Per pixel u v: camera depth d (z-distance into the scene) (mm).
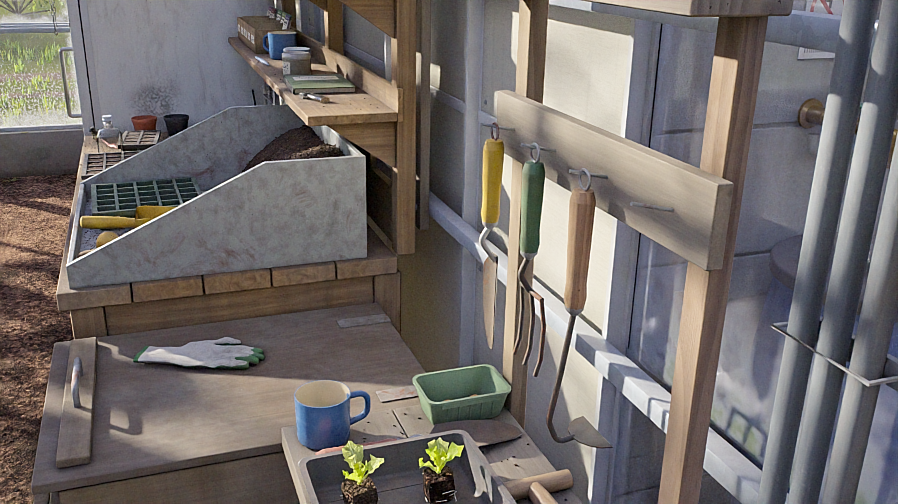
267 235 1867
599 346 1324
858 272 737
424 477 1176
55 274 4072
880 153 700
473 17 1764
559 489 1205
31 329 3508
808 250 776
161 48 3077
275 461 1432
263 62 2486
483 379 1452
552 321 1449
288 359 1698
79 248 1950
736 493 1016
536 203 1119
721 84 818
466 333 2018
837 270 745
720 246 833
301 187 1858
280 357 1706
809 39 833
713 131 836
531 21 1199
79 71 3011
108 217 1981
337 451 1208
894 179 678
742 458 1044
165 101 3142
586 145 1039
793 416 830
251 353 1688
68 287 1767
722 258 839
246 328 1828
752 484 994
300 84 2083
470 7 1754
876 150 699
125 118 3114
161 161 2365
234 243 1848
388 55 2380
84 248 1972
